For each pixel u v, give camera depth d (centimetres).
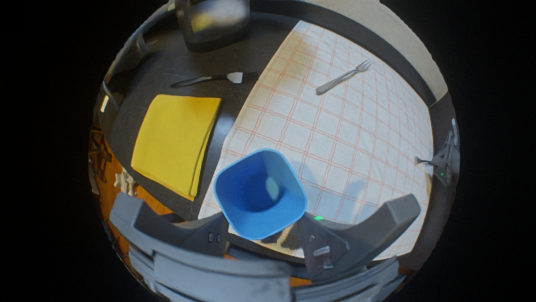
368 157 23.9
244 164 14.0
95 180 73.8
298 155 23.1
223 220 11.5
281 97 24.8
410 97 29.0
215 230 9.4
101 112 21.4
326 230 7.5
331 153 23.6
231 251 70.7
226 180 14.1
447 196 12.8
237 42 27.2
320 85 25.9
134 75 24.8
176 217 30.9
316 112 24.7
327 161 23.3
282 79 25.5
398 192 23.1
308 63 26.8
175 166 20.5
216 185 12.1
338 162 23.4
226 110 23.9
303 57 27.1
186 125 21.9
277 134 23.5
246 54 26.5
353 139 24.3
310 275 8.9
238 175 16.3
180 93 24.1
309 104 24.9
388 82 28.6
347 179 23.0
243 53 26.5
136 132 22.0
